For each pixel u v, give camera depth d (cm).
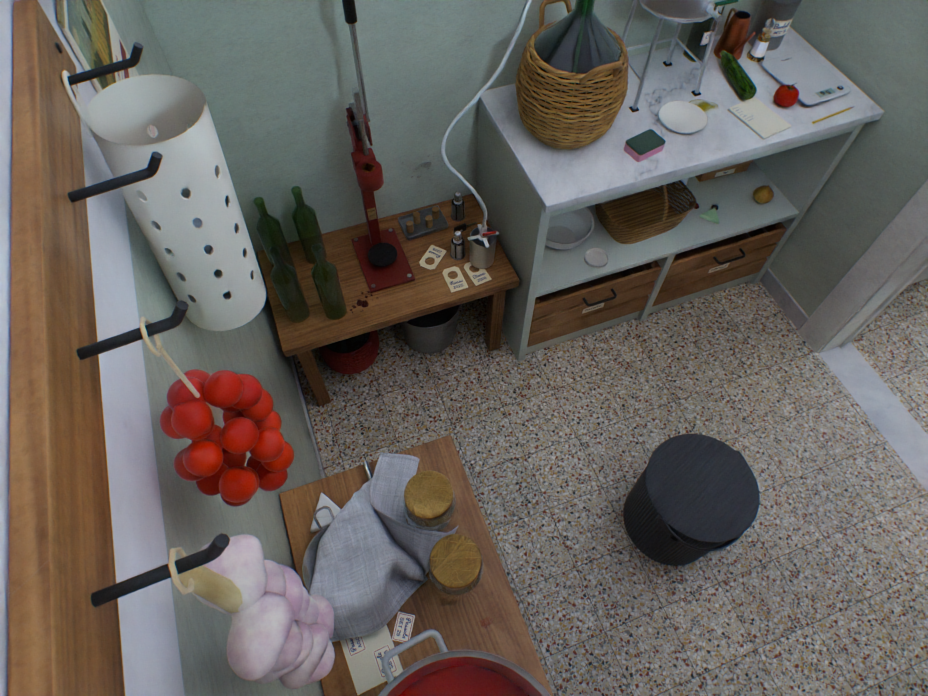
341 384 230.7
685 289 237.7
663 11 157.8
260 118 167.8
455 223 212.9
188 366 76.9
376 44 162.5
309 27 152.6
